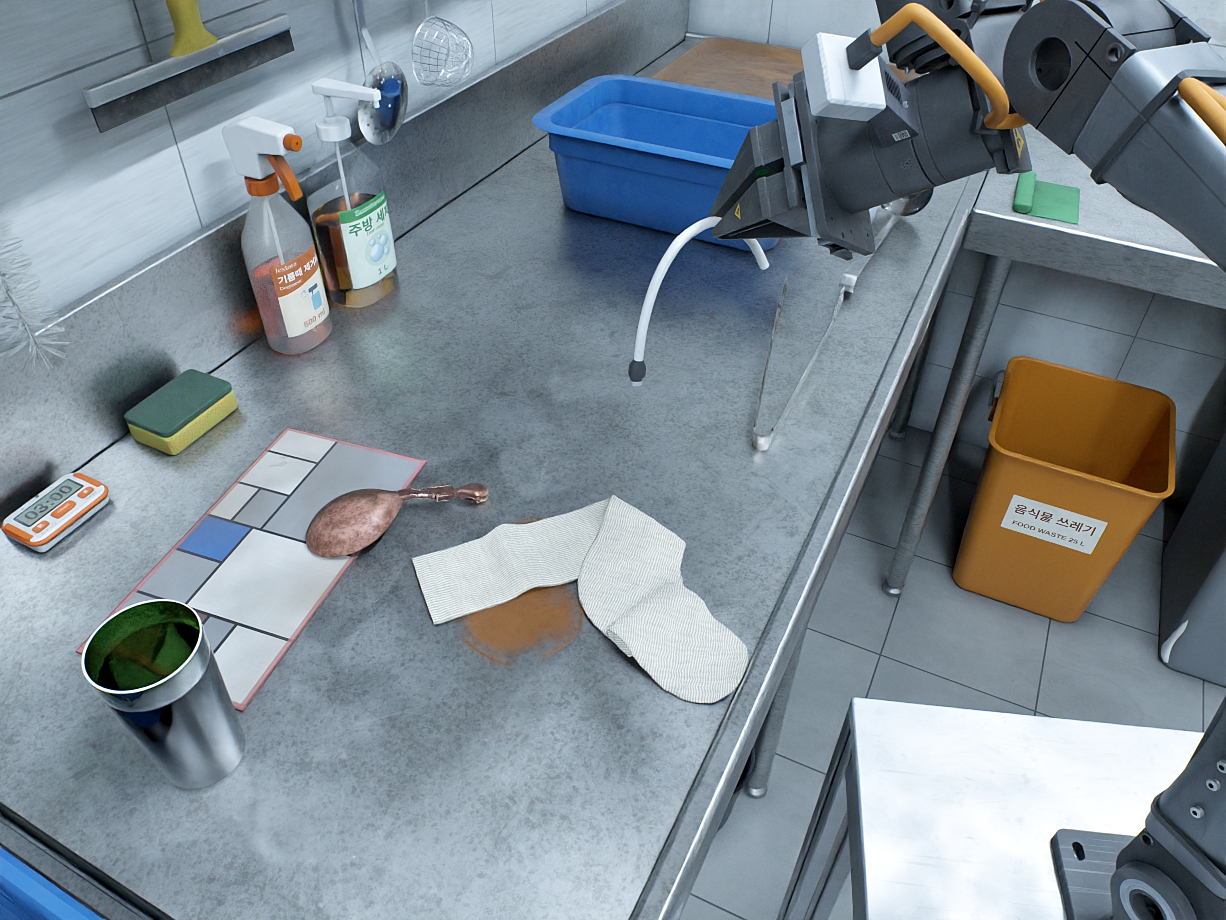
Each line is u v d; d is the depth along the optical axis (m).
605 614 0.746
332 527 0.786
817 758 1.595
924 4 0.468
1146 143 0.374
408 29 1.152
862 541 1.995
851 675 1.728
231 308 1.003
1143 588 1.893
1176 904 0.467
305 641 0.727
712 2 1.882
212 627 0.733
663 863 0.577
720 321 1.088
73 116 0.783
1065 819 0.648
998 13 0.461
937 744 0.695
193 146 0.910
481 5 1.276
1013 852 0.629
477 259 1.199
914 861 0.625
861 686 1.709
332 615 0.747
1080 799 0.659
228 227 0.963
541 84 1.458
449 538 0.815
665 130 1.371
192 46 0.812
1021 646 1.780
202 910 0.565
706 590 0.771
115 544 0.806
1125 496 1.562
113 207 0.848
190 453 0.901
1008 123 0.451
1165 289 1.235
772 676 0.689
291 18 0.973
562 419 0.945
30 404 0.812
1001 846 0.633
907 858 0.627
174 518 0.831
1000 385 2.118
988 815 0.651
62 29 0.749
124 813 0.613
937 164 0.493
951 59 0.459
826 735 1.630
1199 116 0.336
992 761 0.684
